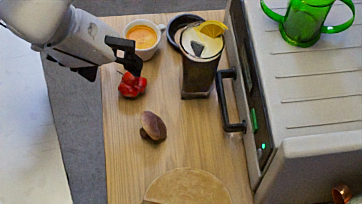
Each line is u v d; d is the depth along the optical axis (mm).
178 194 937
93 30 945
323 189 876
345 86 861
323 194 894
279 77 877
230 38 1069
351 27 922
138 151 1017
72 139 1840
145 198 936
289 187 856
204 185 945
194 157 1004
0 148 1002
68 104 1912
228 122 979
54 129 1018
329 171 820
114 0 2141
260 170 886
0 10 802
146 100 1074
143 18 1178
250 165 949
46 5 781
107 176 994
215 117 1045
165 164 1000
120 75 1107
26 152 995
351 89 858
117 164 1006
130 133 1038
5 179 969
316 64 887
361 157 791
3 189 959
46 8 781
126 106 1069
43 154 992
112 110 1066
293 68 886
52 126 1021
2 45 1123
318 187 867
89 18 932
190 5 2110
